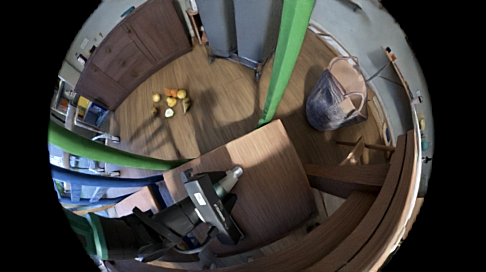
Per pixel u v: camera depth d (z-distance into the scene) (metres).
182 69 0.912
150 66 0.797
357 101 0.481
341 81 0.569
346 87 0.559
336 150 0.745
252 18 0.360
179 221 0.121
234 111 0.812
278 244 0.605
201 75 0.885
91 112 0.631
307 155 0.745
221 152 0.312
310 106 0.689
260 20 0.358
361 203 0.096
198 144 0.770
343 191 0.179
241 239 0.258
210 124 0.796
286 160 0.305
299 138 0.769
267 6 0.265
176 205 0.144
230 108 0.817
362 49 0.663
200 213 0.130
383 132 0.716
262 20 0.354
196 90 0.855
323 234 0.106
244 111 0.811
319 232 0.116
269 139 0.317
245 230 0.265
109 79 0.495
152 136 0.786
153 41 0.579
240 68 0.892
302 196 0.282
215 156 0.310
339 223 0.102
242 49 0.624
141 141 0.779
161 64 0.896
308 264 0.065
